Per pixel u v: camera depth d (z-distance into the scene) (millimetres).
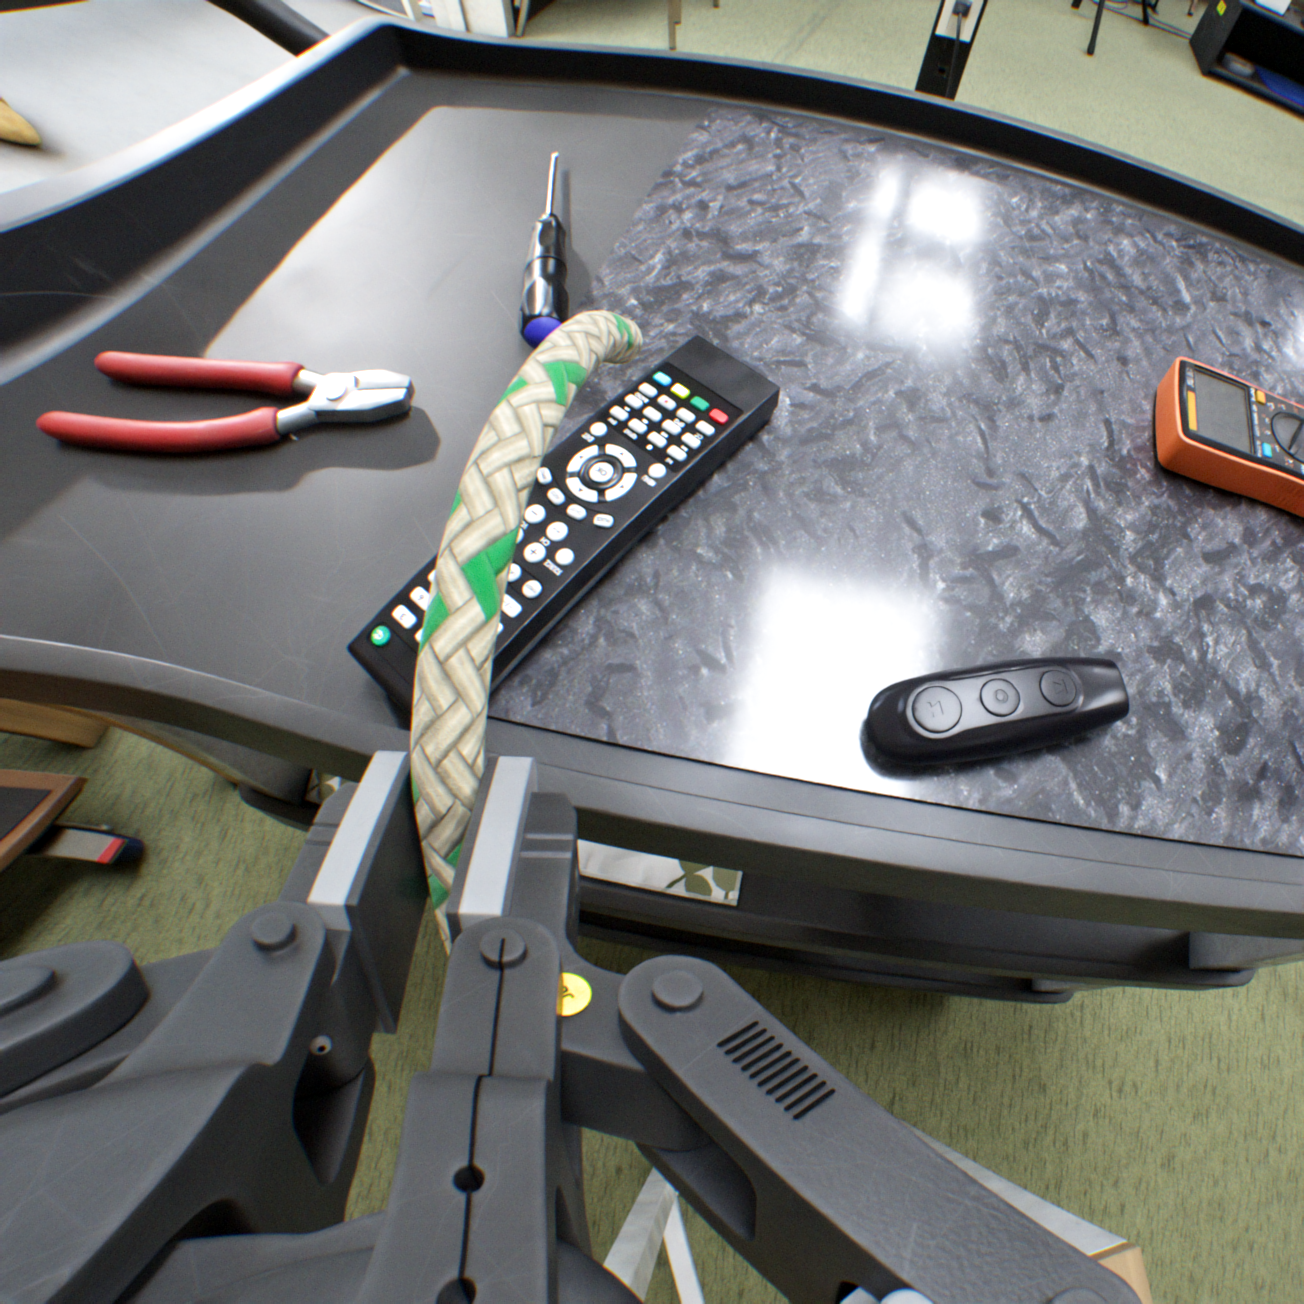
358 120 378
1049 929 602
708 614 301
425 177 368
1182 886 276
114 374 261
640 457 298
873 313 393
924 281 414
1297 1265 1009
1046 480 374
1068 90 2357
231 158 317
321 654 253
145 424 250
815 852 249
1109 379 418
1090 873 269
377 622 242
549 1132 53
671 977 73
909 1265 52
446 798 95
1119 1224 992
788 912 558
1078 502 373
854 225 421
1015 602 340
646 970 75
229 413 276
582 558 274
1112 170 498
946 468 361
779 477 336
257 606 250
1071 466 382
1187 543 381
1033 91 2283
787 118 459
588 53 416
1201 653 356
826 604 316
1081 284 449
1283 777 340
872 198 437
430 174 370
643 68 433
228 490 263
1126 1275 366
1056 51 2521
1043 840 302
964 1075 1040
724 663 295
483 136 395
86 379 264
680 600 301
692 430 310
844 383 367
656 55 425
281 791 451
